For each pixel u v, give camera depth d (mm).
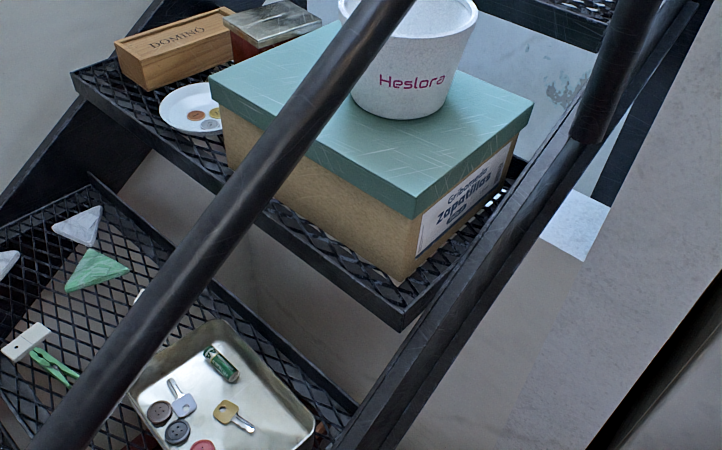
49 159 796
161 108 664
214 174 622
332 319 1243
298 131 188
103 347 184
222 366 627
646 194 588
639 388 1689
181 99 697
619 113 676
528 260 748
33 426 591
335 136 485
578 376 795
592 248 668
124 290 721
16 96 767
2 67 736
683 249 591
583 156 673
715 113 505
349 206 505
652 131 551
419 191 437
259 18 689
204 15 800
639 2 431
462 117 517
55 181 820
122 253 1055
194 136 667
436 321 522
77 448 181
